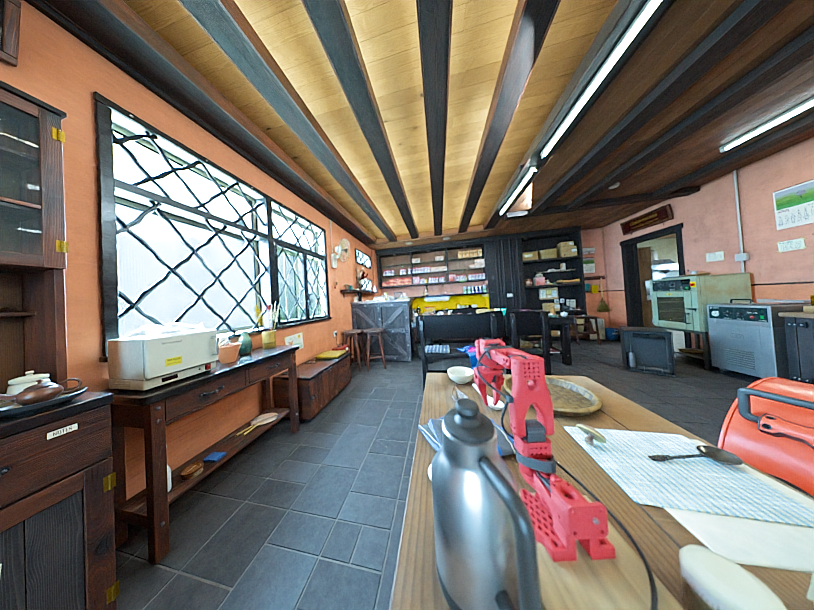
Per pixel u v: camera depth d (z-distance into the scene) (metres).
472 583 0.218
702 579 0.213
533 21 1.031
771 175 2.231
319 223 2.916
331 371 2.238
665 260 5.335
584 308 4.280
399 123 1.898
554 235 4.514
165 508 0.920
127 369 0.925
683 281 2.632
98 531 0.671
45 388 0.629
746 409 0.678
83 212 0.962
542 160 2.004
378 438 1.604
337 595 0.756
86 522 0.651
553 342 4.278
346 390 2.524
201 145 1.474
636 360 2.594
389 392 2.397
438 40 1.083
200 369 1.114
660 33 1.092
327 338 2.933
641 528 0.305
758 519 0.307
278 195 2.175
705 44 1.129
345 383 2.532
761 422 0.650
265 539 0.953
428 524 0.328
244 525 1.020
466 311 3.942
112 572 0.694
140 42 1.024
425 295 5.387
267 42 1.266
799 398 0.657
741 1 0.986
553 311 3.213
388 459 1.385
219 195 1.573
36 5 0.868
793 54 1.172
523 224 3.988
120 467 0.981
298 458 1.445
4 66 0.805
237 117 1.482
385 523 0.989
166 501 0.924
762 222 2.312
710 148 2.056
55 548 0.602
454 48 1.352
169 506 1.147
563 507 0.267
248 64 1.141
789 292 2.164
